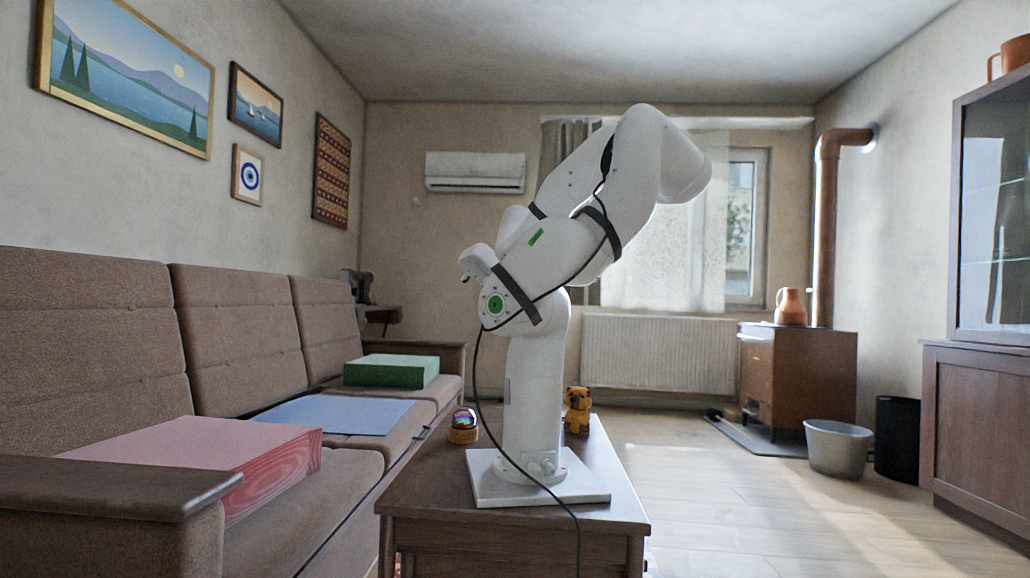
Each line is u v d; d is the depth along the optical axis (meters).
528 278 0.578
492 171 3.475
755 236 3.549
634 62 3.009
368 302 3.315
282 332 1.803
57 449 0.927
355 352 2.442
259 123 2.369
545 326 0.656
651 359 3.442
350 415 1.577
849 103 3.101
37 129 1.353
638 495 1.919
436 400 1.917
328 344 2.169
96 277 1.084
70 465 0.631
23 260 0.936
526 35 2.753
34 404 0.907
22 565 0.542
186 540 0.551
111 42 1.551
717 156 3.583
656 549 1.500
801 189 3.500
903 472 2.187
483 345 3.669
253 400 1.550
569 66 3.094
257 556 0.727
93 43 1.490
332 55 3.079
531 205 0.802
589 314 3.485
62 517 0.550
